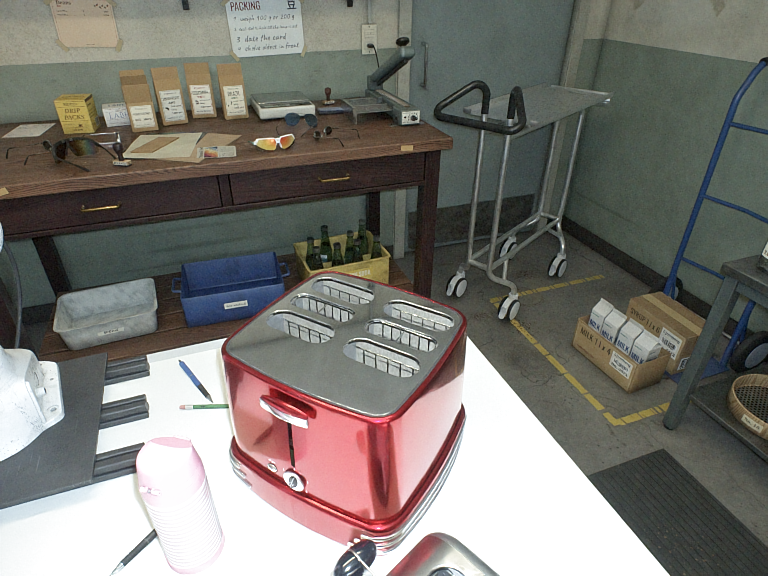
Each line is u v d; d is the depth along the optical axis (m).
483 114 1.958
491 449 0.786
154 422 0.830
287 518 0.686
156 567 0.629
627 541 0.660
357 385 0.574
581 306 2.478
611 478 1.637
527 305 2.483
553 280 2.684
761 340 1.963
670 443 1.763
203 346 1.001
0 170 1.470
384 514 0.607
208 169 1.537
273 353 0.621
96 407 0.808
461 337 0.657
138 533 0.667
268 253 2.252
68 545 0.652
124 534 0.665
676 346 1.999
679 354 1.992
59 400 0.808
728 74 2.064
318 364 0.604
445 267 2.796
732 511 1.542
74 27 1.841
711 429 1.817
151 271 2.415
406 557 0.481
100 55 1.914
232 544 0.655
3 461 0.719
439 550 0.472
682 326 2.014
